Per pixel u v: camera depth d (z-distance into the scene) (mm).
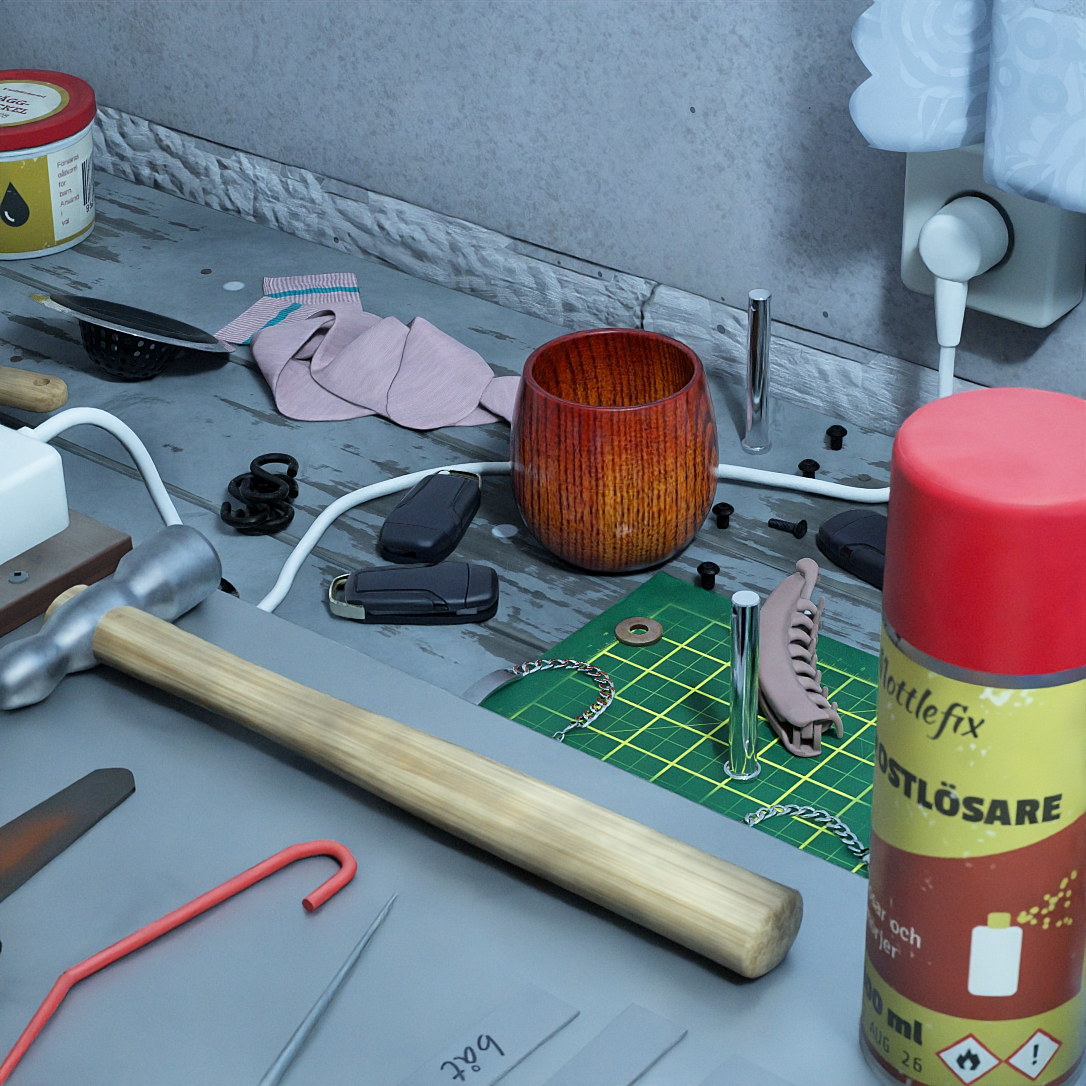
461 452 1377
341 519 1321
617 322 1487
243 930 829
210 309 1528
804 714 1128
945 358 1276
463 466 1342
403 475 1357
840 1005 793
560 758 904
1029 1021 734
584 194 1458
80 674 955
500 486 1346
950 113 1188
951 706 684
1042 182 1139
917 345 1355
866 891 839
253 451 1383
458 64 1477
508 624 1235
